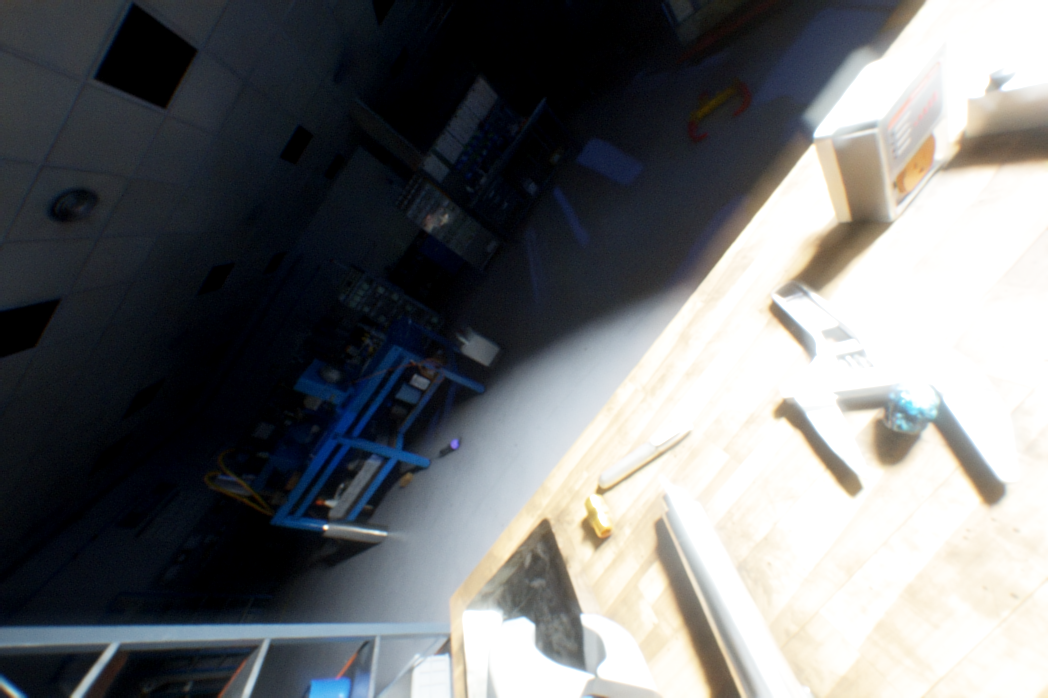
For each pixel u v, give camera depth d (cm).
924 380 19.6
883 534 19.3
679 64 315.2
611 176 299.2
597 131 424.3
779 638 20.4
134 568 434.4
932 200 26.3
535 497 44.1
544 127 892.7
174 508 515.5
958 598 16.4
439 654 129.6
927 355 20.8
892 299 24.9
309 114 387.2
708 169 185.5
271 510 247.6
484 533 170.3
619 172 289.0
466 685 36.7
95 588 399.8
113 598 400.9
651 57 408.8
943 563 17.3
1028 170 22.8
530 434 184.8
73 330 264.0
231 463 631.6
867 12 152.3
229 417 707.8
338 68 383.1
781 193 38.7
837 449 22.0
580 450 42.1
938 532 17.9
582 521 36.2
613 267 210.5
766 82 186.1
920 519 18.6
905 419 19.4
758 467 26.0
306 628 98.3
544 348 225.6
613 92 470.1
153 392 462.0
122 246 257.1
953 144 27.2
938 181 26.7
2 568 369.9
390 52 485.6
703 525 24.6
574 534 36.1
